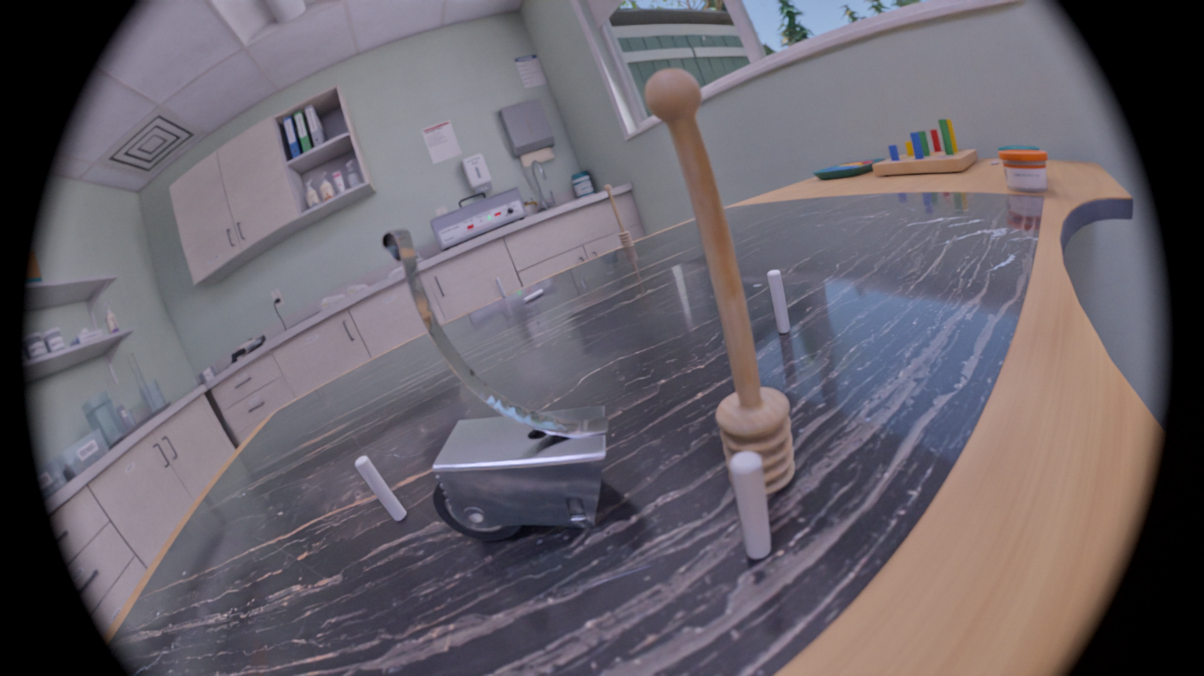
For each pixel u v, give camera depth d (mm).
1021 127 411
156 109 847
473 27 2075
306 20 1176
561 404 198
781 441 93
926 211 291
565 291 468
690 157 74
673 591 82
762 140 1207
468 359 339
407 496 160
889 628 50
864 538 73
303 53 1443
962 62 464
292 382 1623
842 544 74
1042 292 108
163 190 1374
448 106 2169
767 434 93
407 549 125
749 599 73
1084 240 359
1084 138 266
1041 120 351
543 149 2447
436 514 142
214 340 1796
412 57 1977
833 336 162
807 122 1005
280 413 454
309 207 1794
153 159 1195
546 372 246
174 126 1100
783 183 1226
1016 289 121
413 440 216
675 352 208
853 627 55
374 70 1899
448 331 506
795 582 71
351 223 2094
